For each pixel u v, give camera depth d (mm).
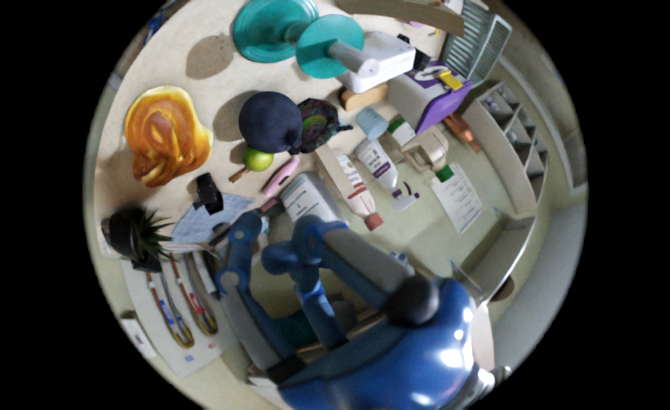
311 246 74
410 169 601
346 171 426
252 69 139
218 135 189
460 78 221
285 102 155
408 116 308
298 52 64
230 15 58
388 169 474
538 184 345
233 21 67
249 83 154
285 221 598
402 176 599
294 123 163
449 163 583
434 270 501
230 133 202
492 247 456
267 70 153
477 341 152
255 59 123
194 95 113
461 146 591
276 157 331
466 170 565
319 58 75
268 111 145
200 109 134
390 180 476
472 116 522
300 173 461
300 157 388
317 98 249
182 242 327
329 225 76
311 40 60
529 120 400
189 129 116
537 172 372
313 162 450
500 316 333
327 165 356
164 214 204
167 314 147
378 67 63
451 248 509
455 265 461
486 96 478
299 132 171
